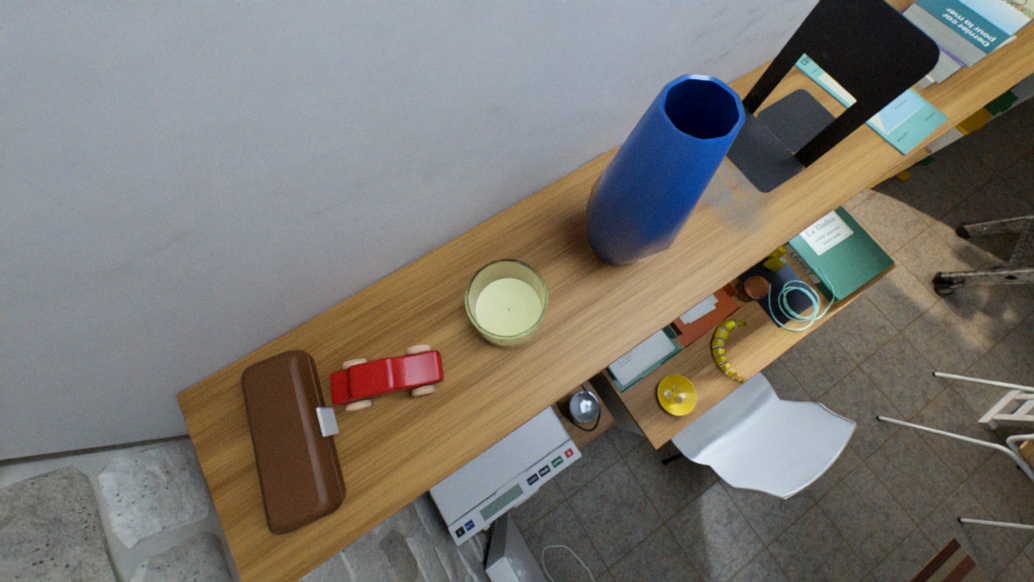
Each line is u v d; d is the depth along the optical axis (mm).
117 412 344
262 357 384
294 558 332
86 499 349
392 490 349
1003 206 2194
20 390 254
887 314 1982
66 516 329
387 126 241
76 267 203
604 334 397
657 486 1715
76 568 315
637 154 259
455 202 368
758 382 1408
